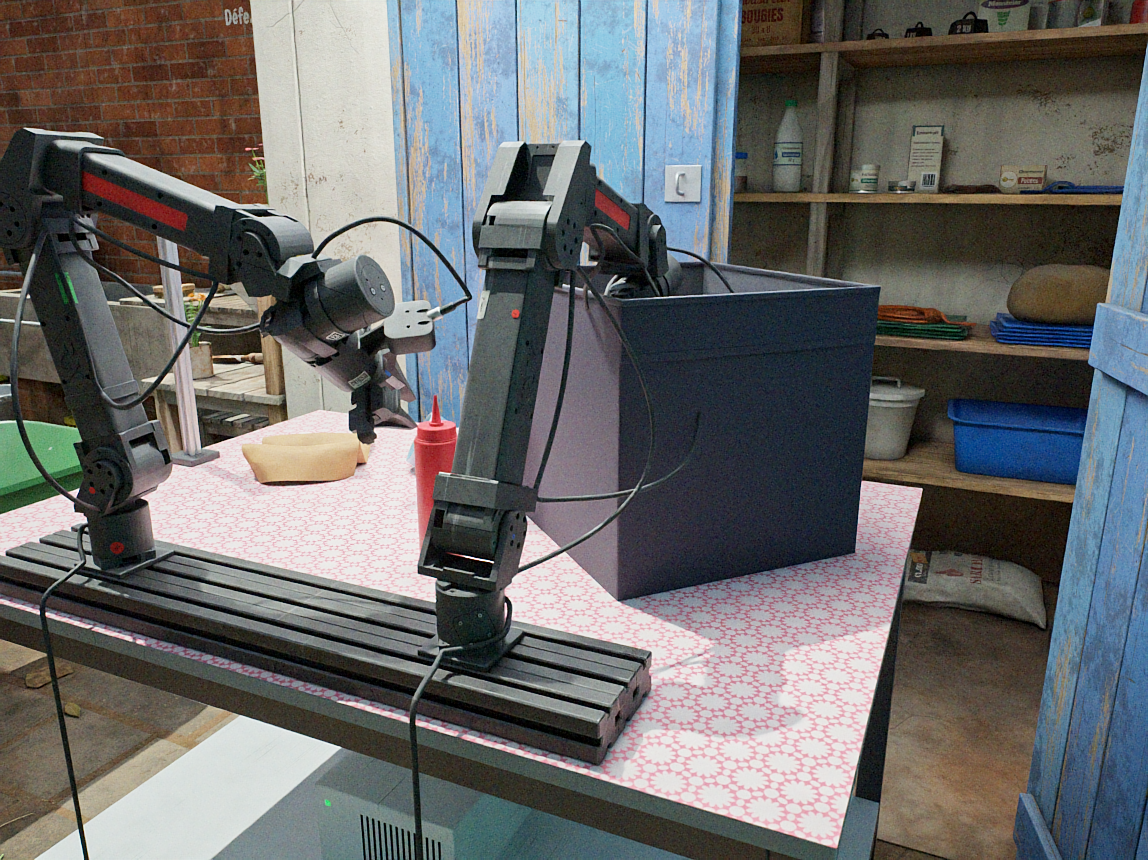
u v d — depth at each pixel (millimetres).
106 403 885
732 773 679
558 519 1096
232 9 3638
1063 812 1335
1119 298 1231
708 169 1492
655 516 952
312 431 1622
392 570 1036
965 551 2836
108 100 4044
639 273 1017
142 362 3478
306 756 1537
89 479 895
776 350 959
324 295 792
